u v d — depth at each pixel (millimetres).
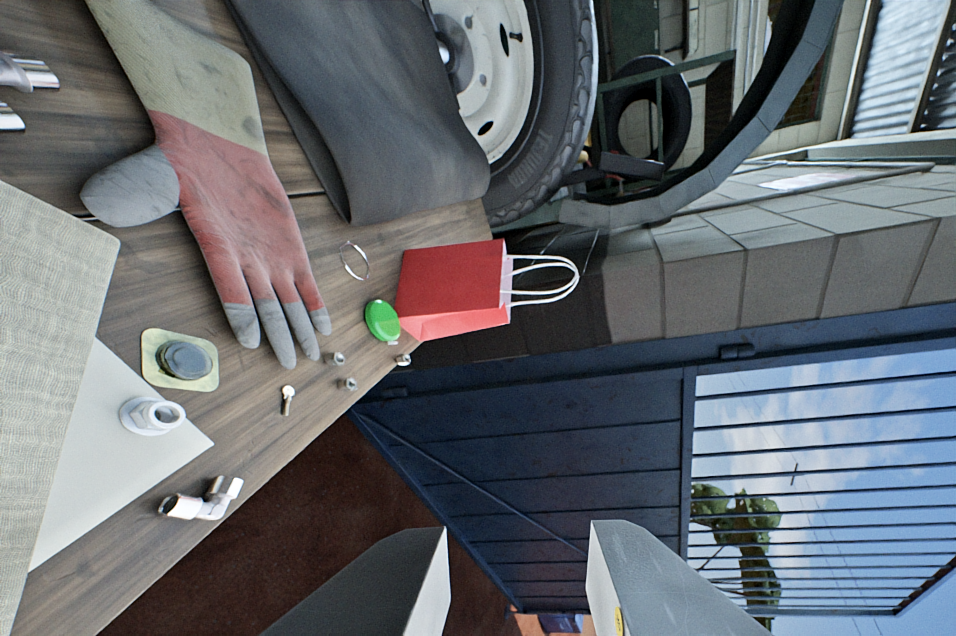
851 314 880
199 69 255
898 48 2827
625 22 3168
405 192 449
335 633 60
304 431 325
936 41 2475
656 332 953
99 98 214
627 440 1237
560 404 1139
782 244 794
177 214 246
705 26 3170
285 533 1045
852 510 1418
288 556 1048
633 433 1199
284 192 311
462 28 794
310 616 63
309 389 333
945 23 2411
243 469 273
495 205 981
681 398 1089
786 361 944
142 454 219
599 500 1509
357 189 373
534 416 1185
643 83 2480
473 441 1283
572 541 1766
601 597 86
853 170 1574
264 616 971
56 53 199
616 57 3312
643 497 1472
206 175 256
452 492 1542
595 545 94
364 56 422
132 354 218
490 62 844
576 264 1009
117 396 210
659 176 1120
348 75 391
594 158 3838
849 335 913
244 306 269
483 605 2180
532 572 2084
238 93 279
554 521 1657
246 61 301
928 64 2553
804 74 731
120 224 211
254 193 289
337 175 381
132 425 214
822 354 922
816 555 1704
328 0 375
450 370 1085
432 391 1135
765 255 812
